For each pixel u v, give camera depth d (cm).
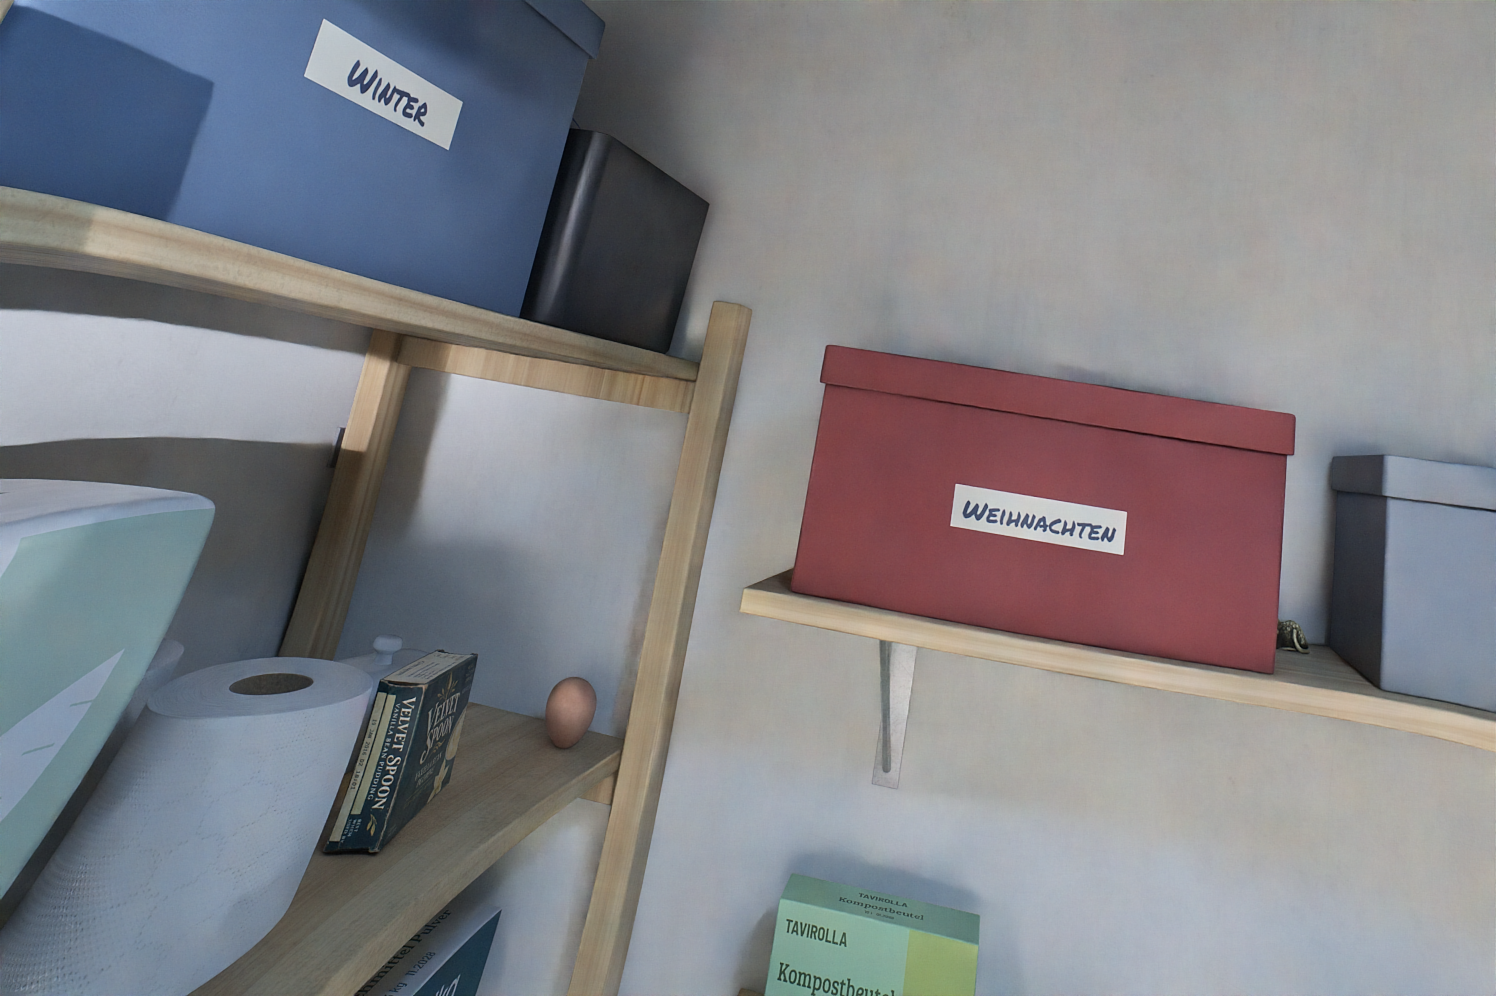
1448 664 72.8
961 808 90.8
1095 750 91.0
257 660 68.0
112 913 57.1
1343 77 108.6
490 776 79.9
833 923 80.2
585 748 89.3
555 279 77.8
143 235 39.5
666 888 91.5
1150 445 79.7
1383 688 73.0
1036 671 93.8
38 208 35.7
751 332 107.5
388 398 105.5
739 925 89.9
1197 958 85.3
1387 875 85.6
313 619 97.5
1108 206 107.1
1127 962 85.7
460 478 106.2
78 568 51.6
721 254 110.7
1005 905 87.9
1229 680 71.8
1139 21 113.5
